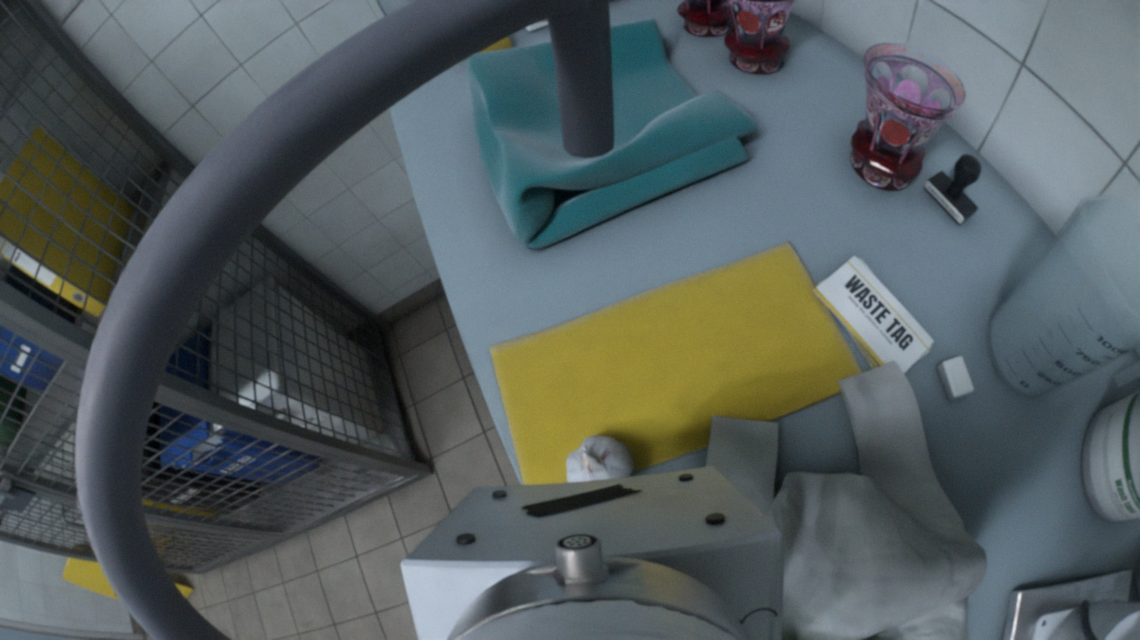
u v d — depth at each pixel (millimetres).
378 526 1269
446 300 1593
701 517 129
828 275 383
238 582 1247
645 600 73
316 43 753
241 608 1195
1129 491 164
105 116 560
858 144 399
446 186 539
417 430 1392
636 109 515
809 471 315
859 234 393
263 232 1014
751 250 411
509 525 140
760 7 422
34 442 468
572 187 416
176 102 658
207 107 713
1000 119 344
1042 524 229
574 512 149
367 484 1289
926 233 375
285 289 1229
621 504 153
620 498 160
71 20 366
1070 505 224
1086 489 219
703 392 361
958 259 355
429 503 1274
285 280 1203
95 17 404
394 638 1089
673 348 384
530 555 114
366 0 735
